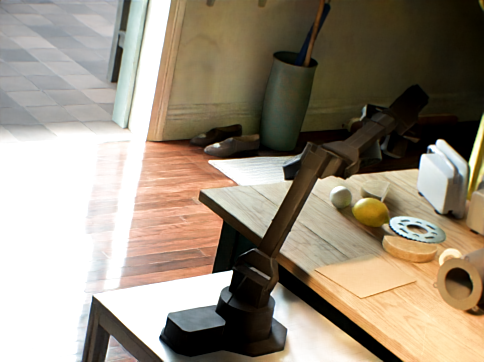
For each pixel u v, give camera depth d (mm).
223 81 5515
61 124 5392
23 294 3931
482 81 6563
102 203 4702
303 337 2611
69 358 3630
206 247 4519
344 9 5727
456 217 3225
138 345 2485
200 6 5235
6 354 3584
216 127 5533
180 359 2429
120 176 4981
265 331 2538
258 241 2891
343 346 2609
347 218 3084
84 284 4073
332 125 6030
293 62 5613
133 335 2491
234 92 5585
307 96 5523
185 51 5307
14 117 5360
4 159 4910
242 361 2469
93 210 4626
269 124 5570
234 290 2550
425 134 6265
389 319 2614
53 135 5253
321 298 2811
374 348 2678
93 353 2638
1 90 5644
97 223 4528
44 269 4115
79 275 4124
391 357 2635
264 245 2518
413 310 2677
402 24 5998
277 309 2706
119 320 2528
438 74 6331
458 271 2761
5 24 6611
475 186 4055
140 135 5428
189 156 5336
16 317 3790
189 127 5503
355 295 2686
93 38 6688
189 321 2468
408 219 3141
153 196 4859
